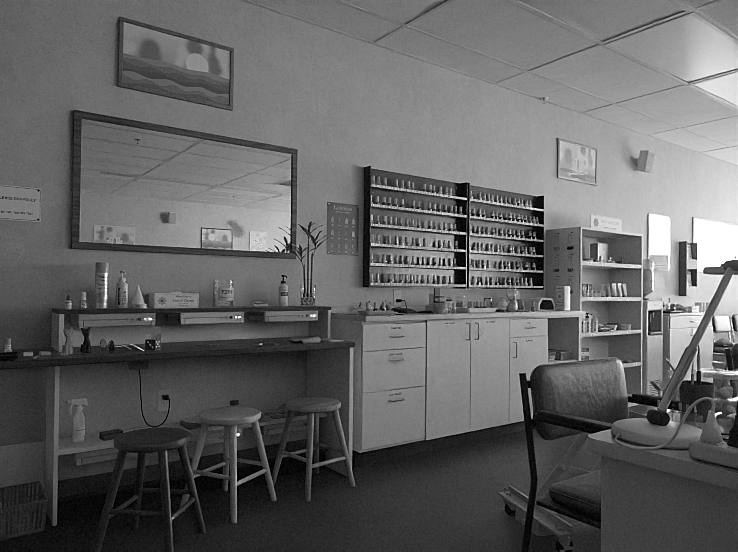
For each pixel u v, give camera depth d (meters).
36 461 2.688
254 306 3.306
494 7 3.389
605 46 3.899
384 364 3.420
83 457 2.608
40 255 2.714
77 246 2.790
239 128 3.319
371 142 3.892
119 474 2.227
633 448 1.068
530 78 4.511
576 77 4.477
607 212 5.625
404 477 3.203
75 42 2.807
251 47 3.366
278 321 3.205
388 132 3.981
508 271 4.631
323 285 3.658
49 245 2.737
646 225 6.072
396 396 3.475
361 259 3.838
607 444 1.114
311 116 3.609
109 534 2.426
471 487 3.051
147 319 2.779
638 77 4.462
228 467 2.935
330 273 3.690
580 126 5.357
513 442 3.968
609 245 5.601
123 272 2.821
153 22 3.031
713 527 0.977
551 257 4.983
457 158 4.384
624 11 3.416
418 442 3.667
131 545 2.325
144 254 2.999
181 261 3.115
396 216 4.014
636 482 1.087
